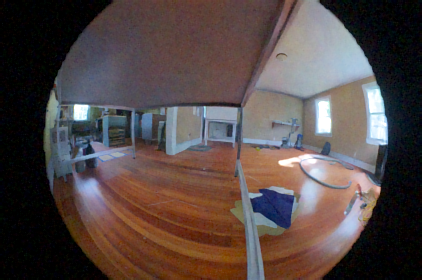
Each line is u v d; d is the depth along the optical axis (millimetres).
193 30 172
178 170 1200
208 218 523
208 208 616
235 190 860
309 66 1527
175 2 65
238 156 1107
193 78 499
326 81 1664
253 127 4435
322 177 900
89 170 581
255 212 550
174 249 276
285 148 3310
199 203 661
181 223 454
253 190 853
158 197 645
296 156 2188
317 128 2967
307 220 370
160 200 617
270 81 3168
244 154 2271
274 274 118
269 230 373
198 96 847
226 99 897
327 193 549
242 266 205
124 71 298
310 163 1564
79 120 1315
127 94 619
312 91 2739
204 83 568
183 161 1549
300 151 2927
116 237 189
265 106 4236
